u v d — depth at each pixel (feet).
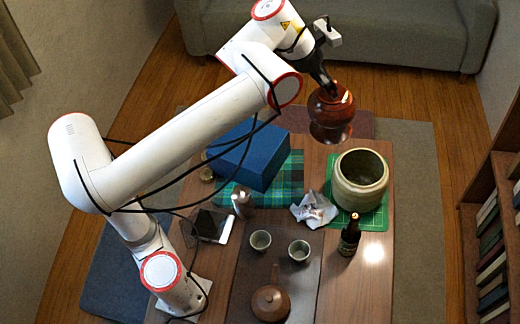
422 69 7.076
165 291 3.011
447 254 4.872
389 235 3.894
